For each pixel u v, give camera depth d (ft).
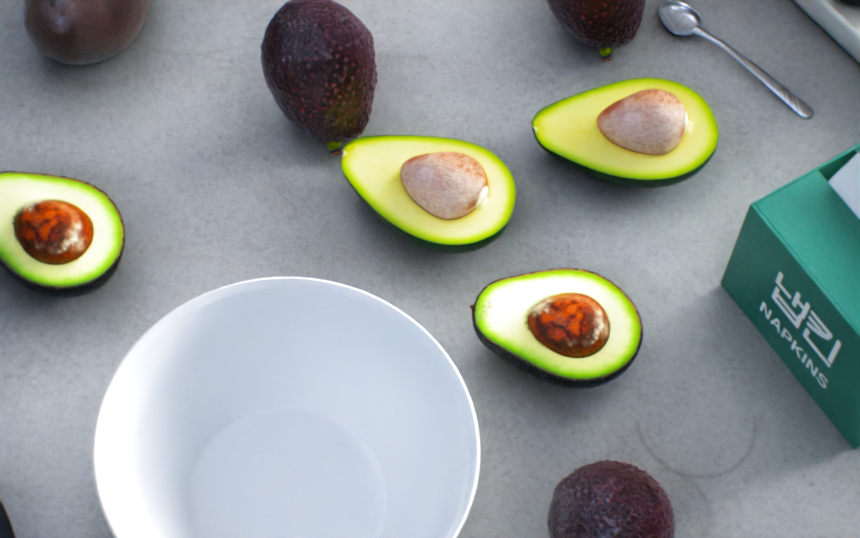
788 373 3.917
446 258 3.993
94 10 3.976
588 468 3.541
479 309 3.805
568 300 3.773
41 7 3.968
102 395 3.796
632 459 3.804
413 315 3.925
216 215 4.006
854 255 3.711
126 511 3.489
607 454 3.806
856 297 3.668
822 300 3.683
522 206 4.064
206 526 3.641
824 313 3.699
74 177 4.028
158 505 3.592
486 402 3.843
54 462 3.723
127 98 4.129
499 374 3.874
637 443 3.822
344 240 3.998
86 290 3.799
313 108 3.963
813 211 3.753
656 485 3.545
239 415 3.746
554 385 3.870
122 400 3.545
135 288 3.913
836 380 3.777
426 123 4.148
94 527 3.666
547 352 3.769
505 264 3.995
